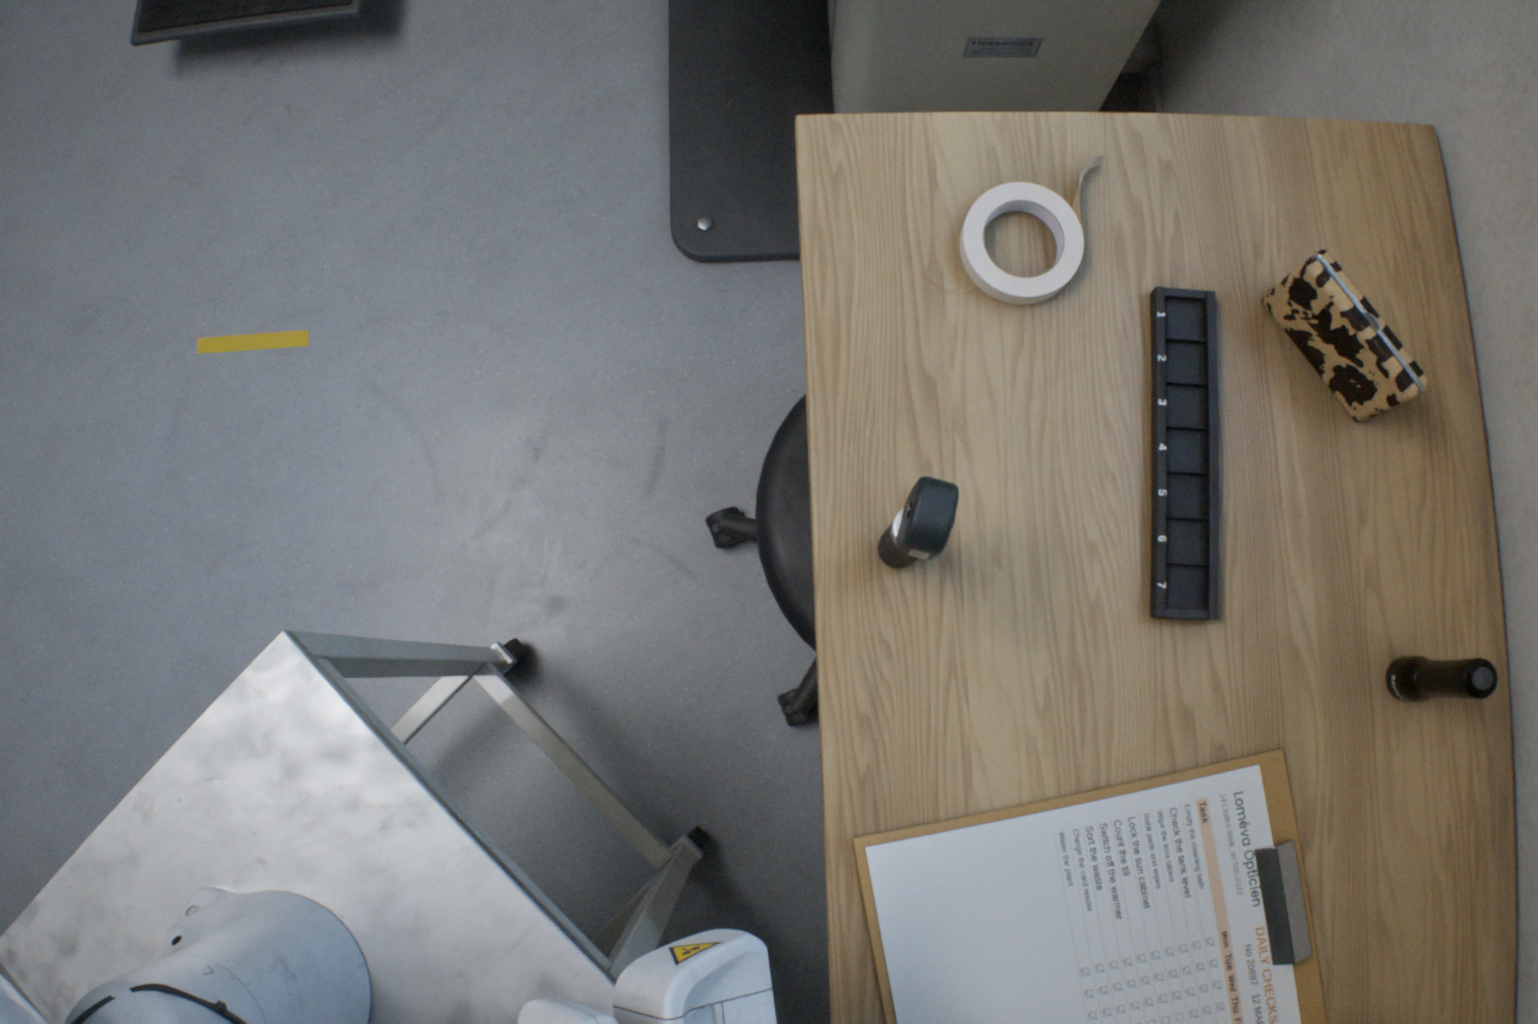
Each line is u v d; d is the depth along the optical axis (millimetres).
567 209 1631
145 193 1629
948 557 829
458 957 784
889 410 842
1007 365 848
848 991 788
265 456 1579
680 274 1620
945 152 869
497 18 1670
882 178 866
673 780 1530
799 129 870
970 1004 783
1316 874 802
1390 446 845
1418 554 834
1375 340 763
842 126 871
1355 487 840
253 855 791
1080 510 835
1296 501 838
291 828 794
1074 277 858
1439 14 874
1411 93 937
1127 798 803
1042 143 872
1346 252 865
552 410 1592
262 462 1577
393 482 1576
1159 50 1572
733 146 1617
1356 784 811
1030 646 822
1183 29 1479
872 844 799
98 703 1529
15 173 1633
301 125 1645
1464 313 860
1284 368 851
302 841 793
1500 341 840
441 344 1603
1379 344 763
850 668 818
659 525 1574
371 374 1596
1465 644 826
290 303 1608
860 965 791
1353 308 766
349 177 1634
